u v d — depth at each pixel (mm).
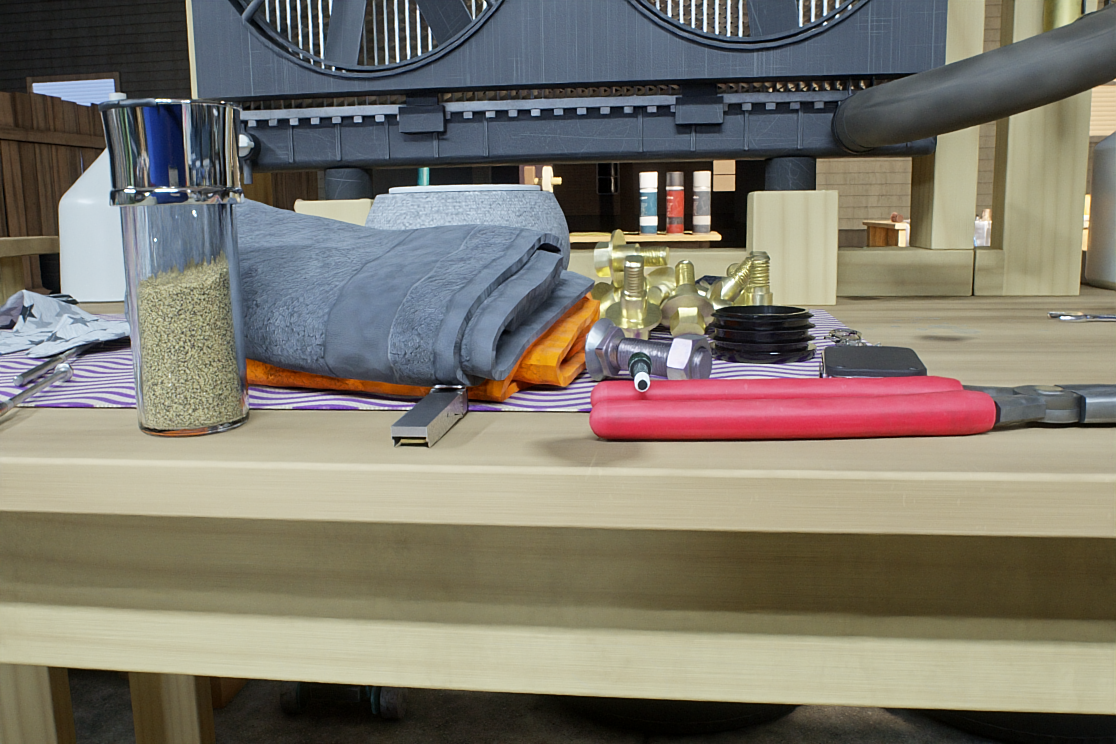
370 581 393
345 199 831
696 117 771
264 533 395
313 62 824
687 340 403
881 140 665
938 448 318
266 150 832
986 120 597
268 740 1722
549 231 626
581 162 813
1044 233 817
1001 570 359
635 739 1710
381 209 623
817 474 294
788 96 768
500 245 413
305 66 772
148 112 327
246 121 831
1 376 492
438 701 1856
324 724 1776
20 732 1156
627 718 1715
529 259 414
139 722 1131
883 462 303
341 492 314
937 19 711
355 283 399
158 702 1123
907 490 291
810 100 766
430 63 763
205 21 780
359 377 398
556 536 379
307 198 12976
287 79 780
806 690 377
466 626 391
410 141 815
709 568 374
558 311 428
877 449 319
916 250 834
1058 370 461
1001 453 310
